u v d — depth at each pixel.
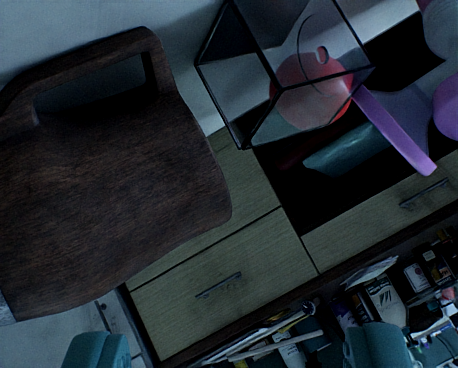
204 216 0.509
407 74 2.404
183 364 1.999
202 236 2.025
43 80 0.464
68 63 0.473
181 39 0.536
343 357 2.308
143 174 0.479
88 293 0.488
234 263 1.988
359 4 0.615
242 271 1.978
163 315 2.016
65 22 0.457
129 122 0.488
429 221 1.857
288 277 1.943
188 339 1.986
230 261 1.992
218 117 0.686
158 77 0.496
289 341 2.070
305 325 2.233
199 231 0.522
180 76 0.584
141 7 0.480
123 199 0.474
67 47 0.481
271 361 2.365
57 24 0.455
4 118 0.462
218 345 1.978
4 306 0.468
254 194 2.005
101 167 0.472
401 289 2.264
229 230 2.007
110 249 0.477
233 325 1.945
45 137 0.471
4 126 0.464
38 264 0.457
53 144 0.469
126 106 0.499
